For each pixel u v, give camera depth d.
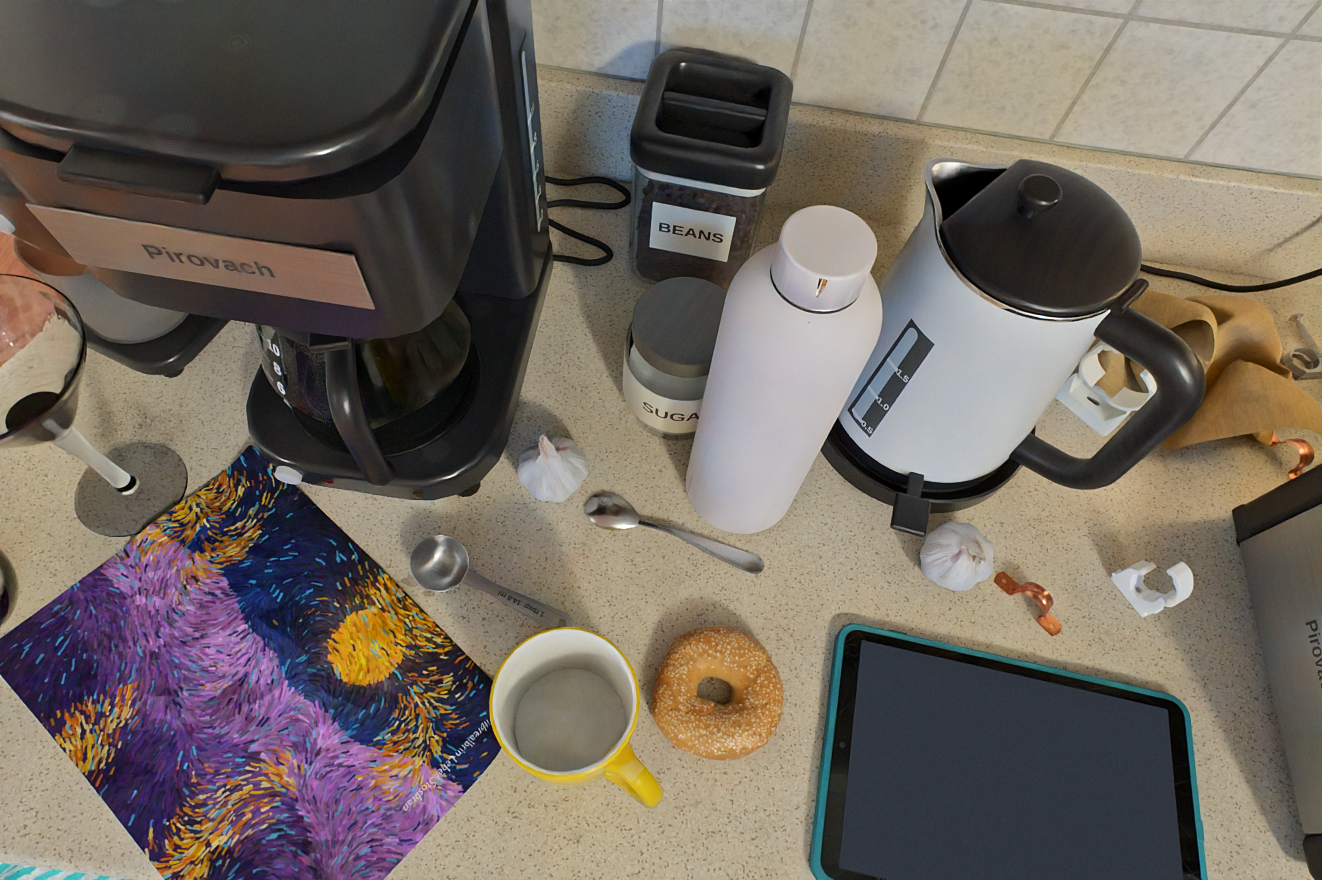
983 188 0.524
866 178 0.719
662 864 0.506
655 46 0.654
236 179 0.316
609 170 0.753
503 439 0.605
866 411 0.586
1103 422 0.661
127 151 0.310
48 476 0.597
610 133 0.715
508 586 0.581
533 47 0.509
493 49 0.446
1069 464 0.570
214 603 0.561
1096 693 0.562
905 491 0.613
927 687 0.556
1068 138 0.675
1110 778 0.537
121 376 0.639
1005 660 0.569
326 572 0.576
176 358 0.624
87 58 0.321
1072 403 0.674
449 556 0.584
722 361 0.450
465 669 0.552
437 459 0.577
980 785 0.529
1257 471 0.664
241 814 0.504
